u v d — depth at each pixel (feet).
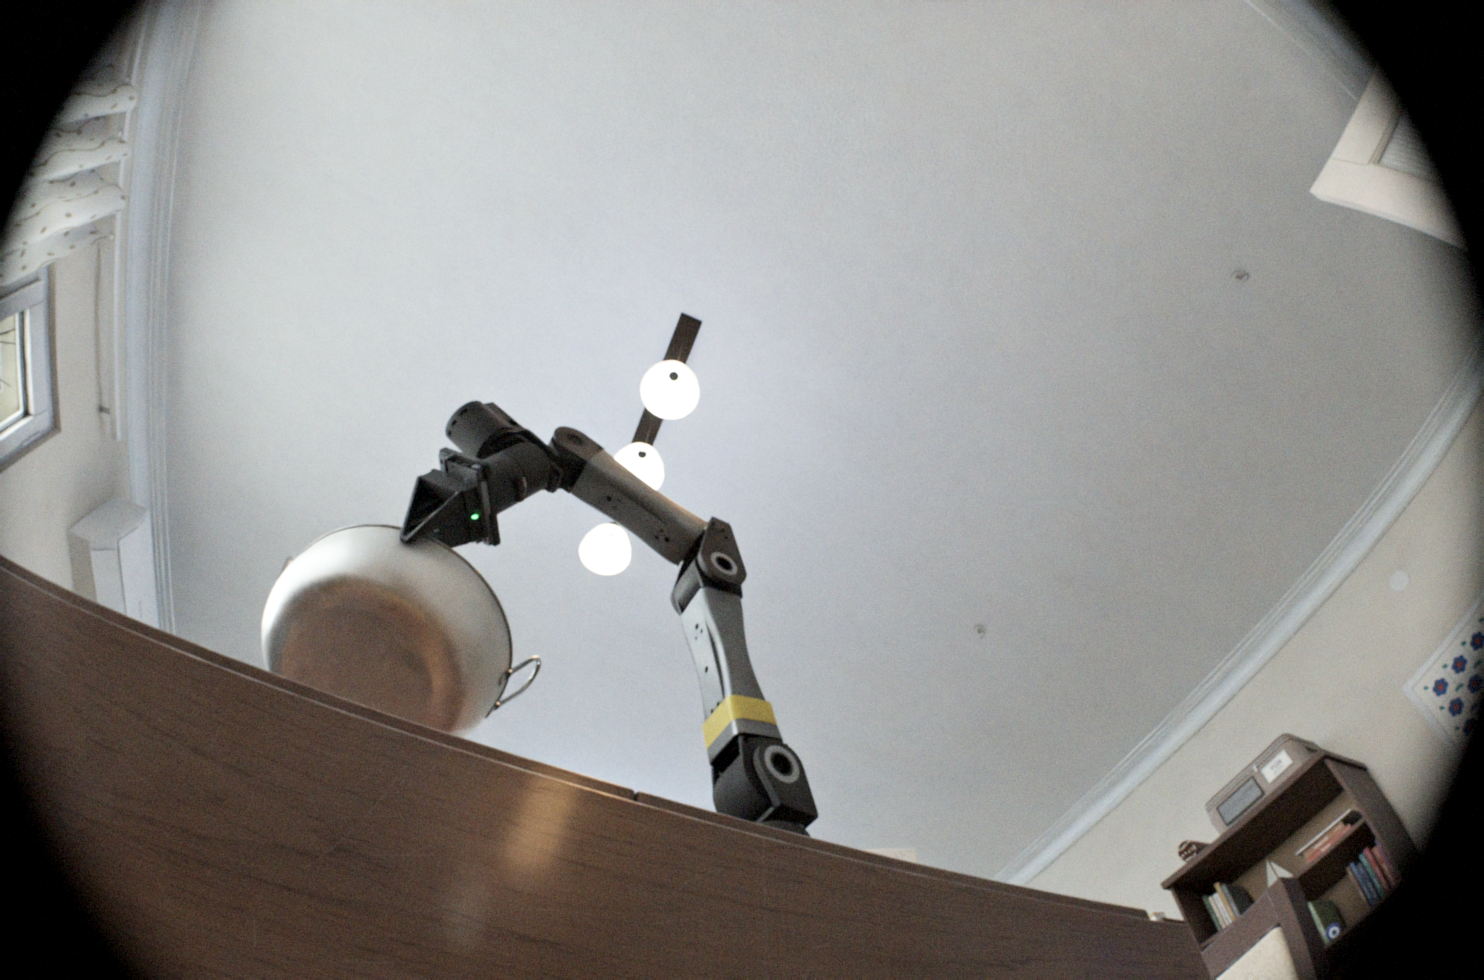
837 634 9.801
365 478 8.606
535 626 9.811
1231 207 6.743
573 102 6.434
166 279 7.260
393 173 6.755
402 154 6.662
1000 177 6.716
